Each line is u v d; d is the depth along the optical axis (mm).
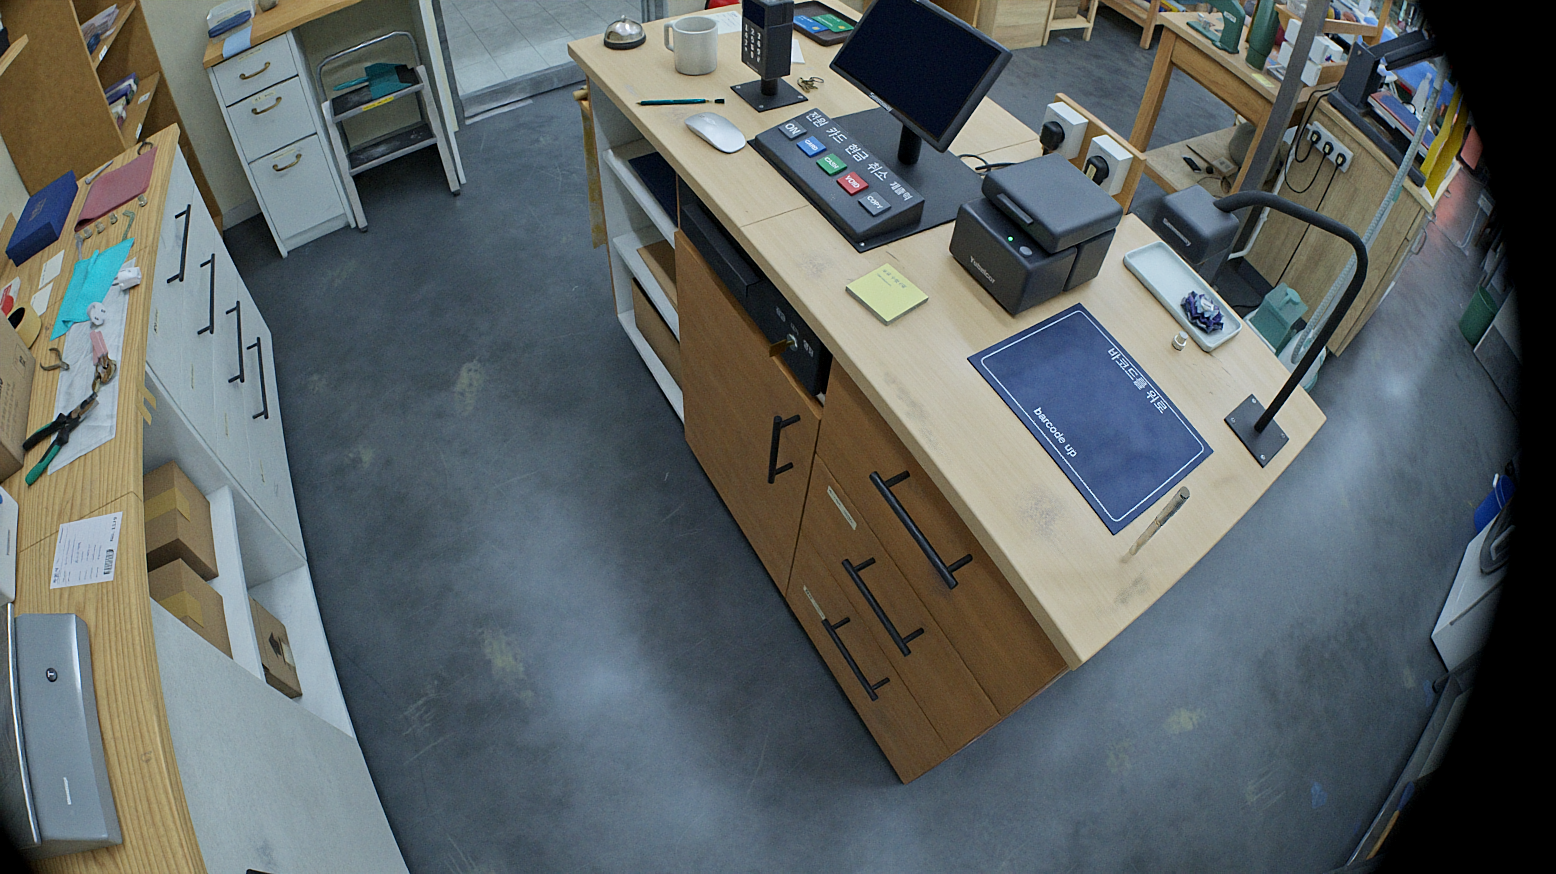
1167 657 1495
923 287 955
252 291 2303
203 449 1191
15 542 719
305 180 2236
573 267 2298
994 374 863
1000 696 851
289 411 1981
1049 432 811
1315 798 1177
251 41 1757
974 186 1084
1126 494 757
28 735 490
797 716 1485
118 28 1479
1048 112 1061
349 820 1060
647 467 1863
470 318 2179
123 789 551
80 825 464
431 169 2665
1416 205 1399
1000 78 3097
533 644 1587
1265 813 1194
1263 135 1742
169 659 741
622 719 1486
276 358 2107
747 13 1124
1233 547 1656
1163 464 779
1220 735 1349
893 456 903
